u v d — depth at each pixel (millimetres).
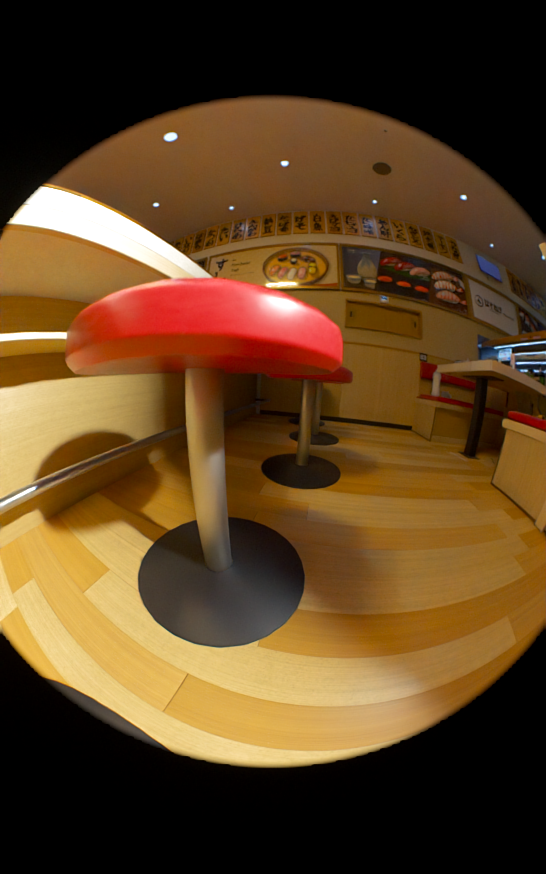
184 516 519
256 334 105
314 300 1836
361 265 1574
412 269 1406
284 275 1822
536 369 725
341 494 687
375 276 1571
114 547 342
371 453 1134
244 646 194
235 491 685
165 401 889
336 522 533
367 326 1776
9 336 110
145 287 79
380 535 462
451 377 1557
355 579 332
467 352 1466
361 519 540
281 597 291
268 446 1189
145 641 157
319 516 563
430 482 742
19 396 234
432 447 1290
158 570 310
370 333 1776
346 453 1123
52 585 154
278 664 163
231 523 501
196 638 189
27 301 167
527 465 375
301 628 231
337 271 1651
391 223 1252
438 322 1506
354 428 1807
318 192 1120
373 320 1741
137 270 312
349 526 512
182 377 988
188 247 1952
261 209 1519
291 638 212
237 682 125
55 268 151
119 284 350
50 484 269
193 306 88
